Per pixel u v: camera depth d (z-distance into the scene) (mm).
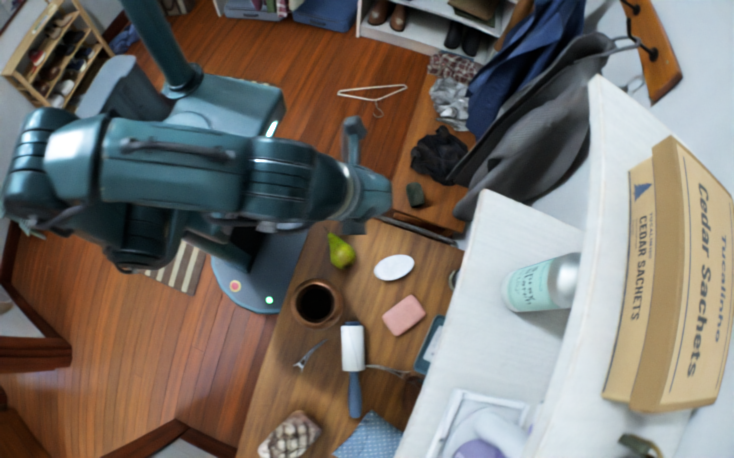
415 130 1438
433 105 1468
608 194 199
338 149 1887
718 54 172
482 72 986
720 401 131
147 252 404
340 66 1999
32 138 169
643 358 139
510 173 731
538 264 408
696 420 154
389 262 886
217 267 1496
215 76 607
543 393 467
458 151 1374
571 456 163
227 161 257
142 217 403
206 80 604
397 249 920
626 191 201
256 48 2012
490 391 467
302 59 2001
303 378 845
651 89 345
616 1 451
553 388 184
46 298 1614
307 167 300
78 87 1858
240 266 1420
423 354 867
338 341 868
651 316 144
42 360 1222
